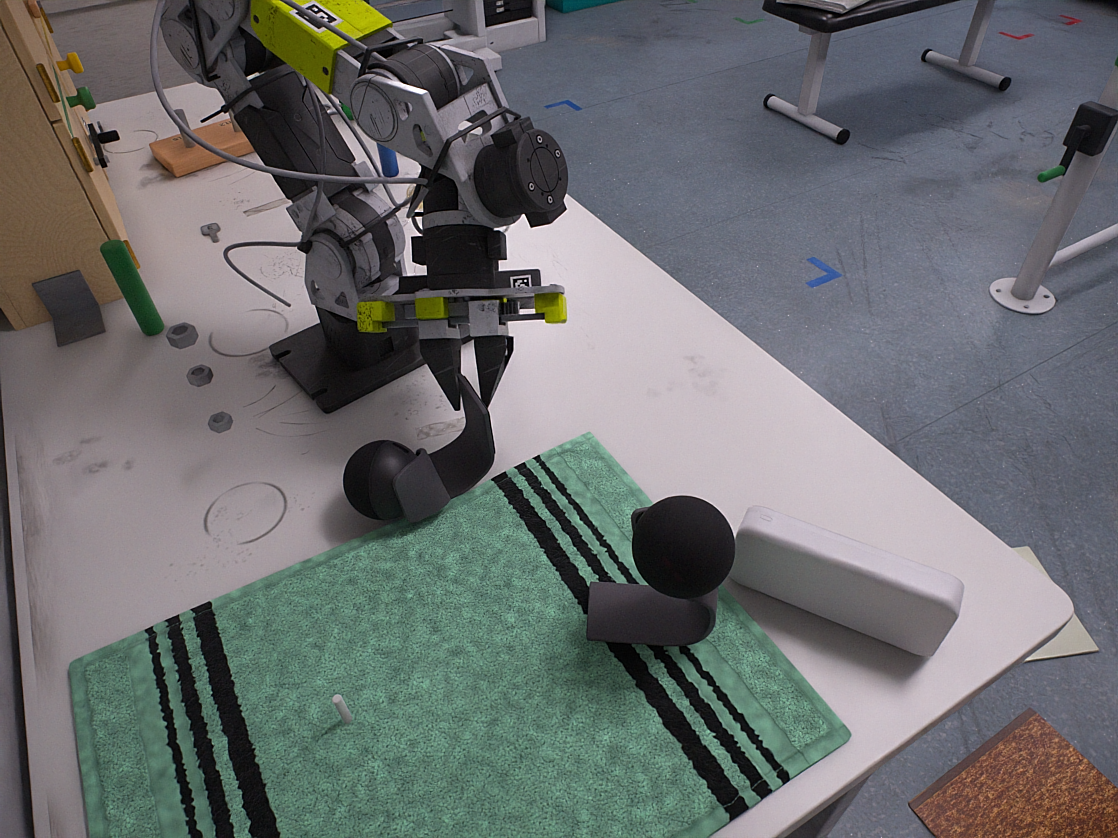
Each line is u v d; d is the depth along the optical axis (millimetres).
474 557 599
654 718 502
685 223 2418
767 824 457
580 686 519
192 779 482
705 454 675
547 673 527
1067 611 552
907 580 495
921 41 3530
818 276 2186
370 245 672
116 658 545
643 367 762
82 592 592
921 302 2082
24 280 815
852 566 506
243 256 937
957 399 1805
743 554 549
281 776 482
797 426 696
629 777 475
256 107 616
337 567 596
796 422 700
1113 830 1124
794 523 531
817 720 497
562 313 591
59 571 607
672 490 647
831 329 2010
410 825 459
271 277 901
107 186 977
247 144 1133
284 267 916
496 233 585
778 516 536
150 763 490
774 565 540
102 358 802
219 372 778
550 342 795
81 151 769
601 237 940
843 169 2646
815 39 2680
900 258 2239
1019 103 3003
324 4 549
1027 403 1787
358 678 529
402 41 543
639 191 2577
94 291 859
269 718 510
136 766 489
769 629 550
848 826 1148
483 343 599
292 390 755
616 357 775
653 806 462
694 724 498
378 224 676
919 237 2318
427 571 591
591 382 749
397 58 535
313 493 657
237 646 550
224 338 819
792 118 2930
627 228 2407
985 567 581
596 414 716
